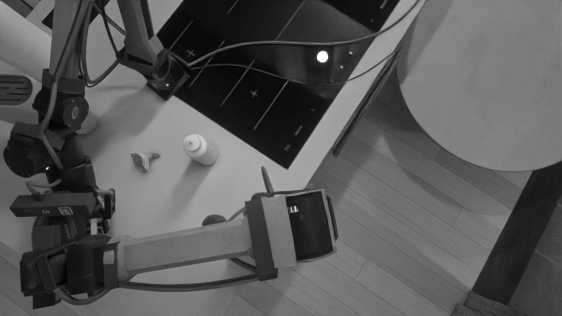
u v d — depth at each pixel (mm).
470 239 1668
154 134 809
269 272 336
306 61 850
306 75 843
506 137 1371
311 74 843
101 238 492
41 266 376
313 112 823
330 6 879
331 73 845
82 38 464
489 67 1428
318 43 851
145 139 806
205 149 667
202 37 858
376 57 855
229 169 796
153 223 770
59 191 551
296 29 866
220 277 751
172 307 738
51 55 480
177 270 752
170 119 817
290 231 352
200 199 782
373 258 1644
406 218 1683
